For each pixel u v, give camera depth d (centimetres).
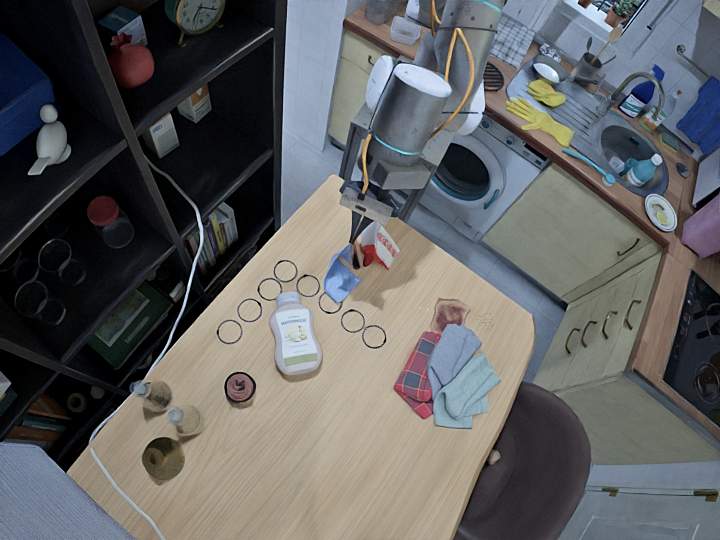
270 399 91.0
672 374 127.4
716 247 140.5
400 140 68.2
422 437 93.3
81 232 88.0
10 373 74.2
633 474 170.6
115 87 50.1
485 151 180.0
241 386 84.9
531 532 96.6
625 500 163.3
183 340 92.3
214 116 105.4
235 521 80.3
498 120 158.7
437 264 110.4
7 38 53.6
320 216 109.8
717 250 141.4
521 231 201.2
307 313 94.4
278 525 81.5
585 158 152.5
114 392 106.8
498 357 103.6
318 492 85.4
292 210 228.0
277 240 105.3
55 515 58.7
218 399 89.0
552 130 157.1
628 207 151.9
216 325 94.9
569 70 178.0
